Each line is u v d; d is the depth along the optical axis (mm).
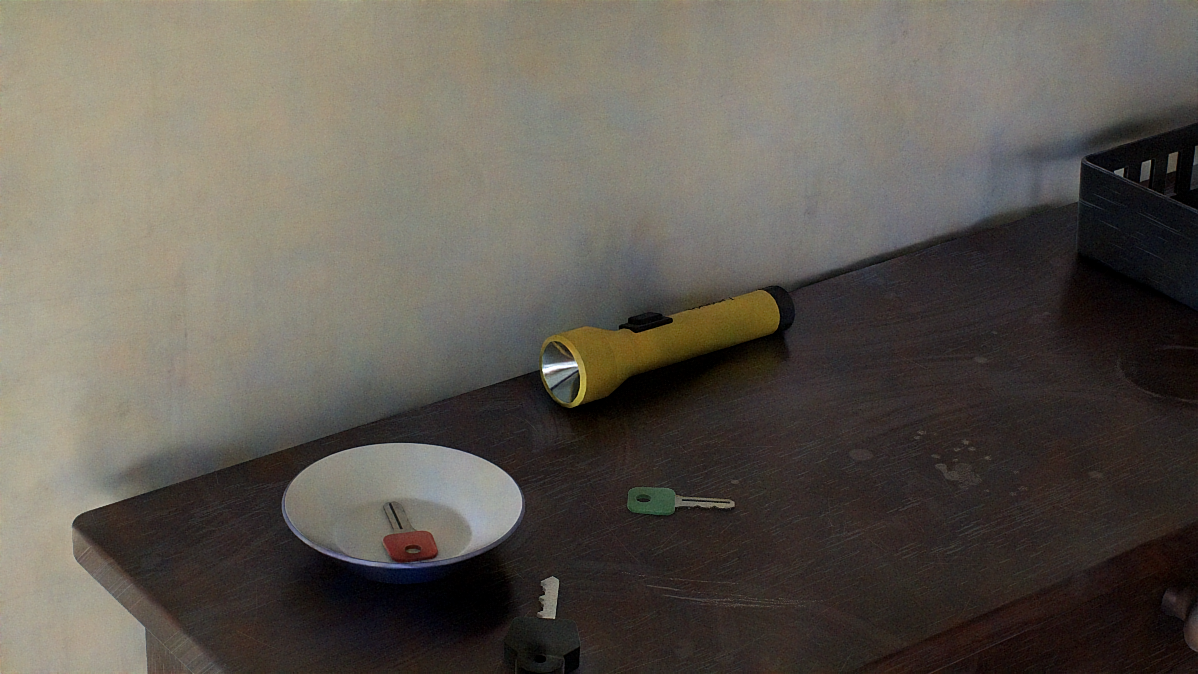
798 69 1335
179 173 1113
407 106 1179
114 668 1200
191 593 1067
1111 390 1274
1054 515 1157
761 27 1306
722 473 1180
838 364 1289
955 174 1452
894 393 1262
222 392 1176
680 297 1347
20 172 1062
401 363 1239
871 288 1374
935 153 1433
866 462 1196
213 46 1098
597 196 1279
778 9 1308
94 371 1126
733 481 1174
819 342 1311
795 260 1394
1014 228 1457
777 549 1119
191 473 1183
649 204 1305
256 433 1199
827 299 1359
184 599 1063
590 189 1274
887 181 1417
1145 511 1164
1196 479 1193
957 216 1468
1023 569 1112
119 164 1091
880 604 1081
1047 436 1227
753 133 1333
